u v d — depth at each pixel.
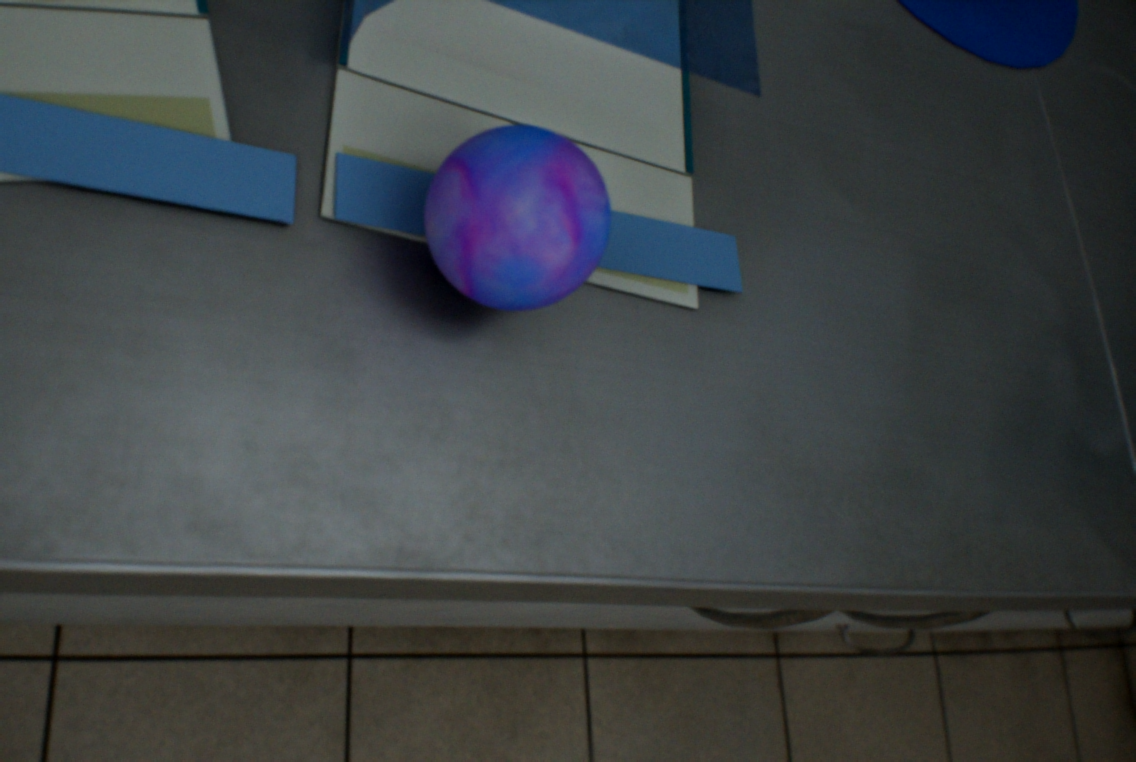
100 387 0.163
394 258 0.196
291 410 0.176
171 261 0.176
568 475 0.196
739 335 0.228
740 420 0.220
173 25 0.190
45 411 0.158
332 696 1.036
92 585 0.173
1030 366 0.271
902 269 0.261
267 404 0.174
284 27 0.203
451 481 0.184
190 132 0.184
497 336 0.200
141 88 0.183
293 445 0.174
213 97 0.189
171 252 0.176
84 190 0.173
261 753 0.989
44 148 0.170
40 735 0.913
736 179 0.246
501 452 0.191
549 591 0.201
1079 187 0.314
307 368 0.180
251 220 0.185
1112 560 0.259
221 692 0.992
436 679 1.089
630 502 0.200
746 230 0.241
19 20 0.177
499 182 0.169
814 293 0.244
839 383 0.237
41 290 0.164
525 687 1.130
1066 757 1.458
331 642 1.055
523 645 1.147
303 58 0.203
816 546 0.217
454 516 0.182
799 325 0.238
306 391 0.178
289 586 0.182
